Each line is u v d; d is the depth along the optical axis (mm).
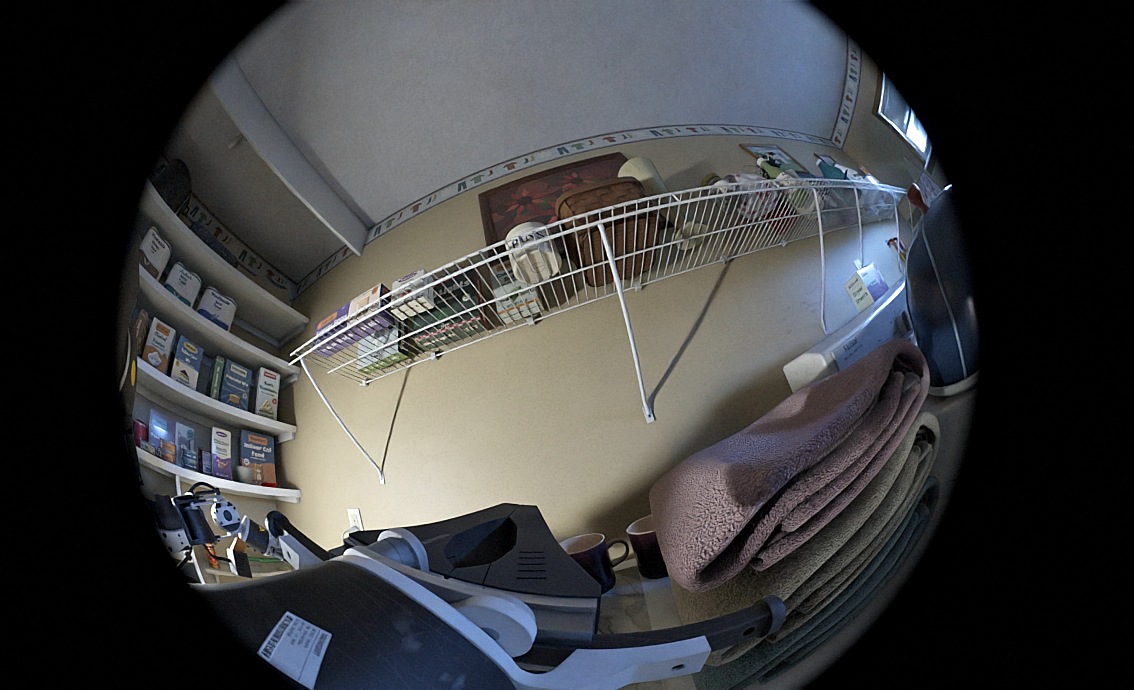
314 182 767
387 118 738
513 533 99
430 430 671
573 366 658
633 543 323
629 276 655
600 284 657
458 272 446
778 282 610
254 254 888
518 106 888
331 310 1008
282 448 781
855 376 106
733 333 594
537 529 92
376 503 611
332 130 651
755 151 857
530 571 59
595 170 941
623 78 801
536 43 605
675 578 92
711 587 76
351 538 58
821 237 423
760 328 579
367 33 316
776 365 532
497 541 99
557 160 1045
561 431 603
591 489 536
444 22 414
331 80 433
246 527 149
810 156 813
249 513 481
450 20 413
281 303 862
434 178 1113
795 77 509
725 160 867
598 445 572
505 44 587
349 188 956
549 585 51
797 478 93
